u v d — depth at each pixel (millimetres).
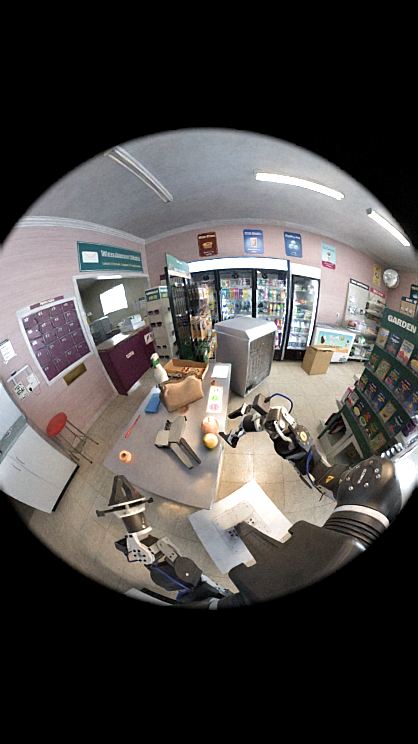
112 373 1808
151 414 629
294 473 832
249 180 502
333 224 769
